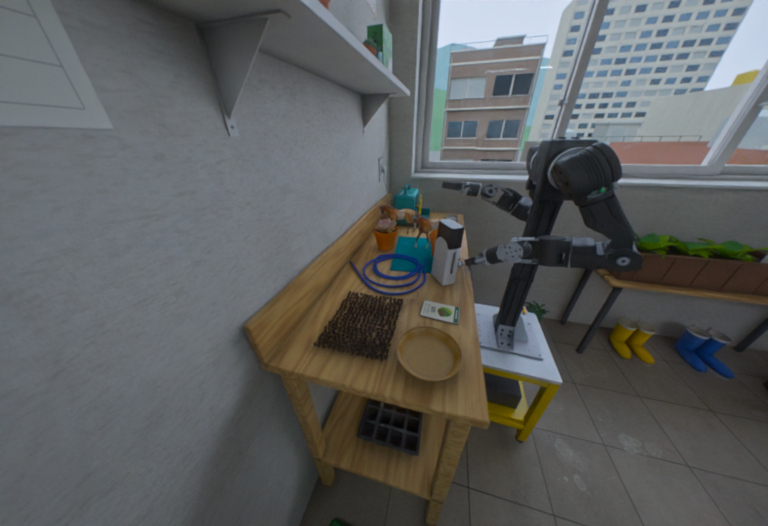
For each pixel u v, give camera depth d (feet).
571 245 1.933
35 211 0.704
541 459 3.201
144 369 1.024
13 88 0.643
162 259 1.043
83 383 0.845
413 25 3.691
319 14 1.016
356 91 2.768
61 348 0.785
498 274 5.408
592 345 4.895
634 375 4.283
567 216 4.450
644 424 3.566
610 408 3.778
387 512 2.771
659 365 4.459
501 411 3.307
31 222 0.699
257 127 1.466
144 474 1.072
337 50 1.419
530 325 3.336
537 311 5.091
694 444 3.331
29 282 0.708
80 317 0.819
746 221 3.810
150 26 0.912
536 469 3.107
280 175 1.717
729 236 3.963
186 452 1.257
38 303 0.728
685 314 4.769
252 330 1.503
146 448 1.068
